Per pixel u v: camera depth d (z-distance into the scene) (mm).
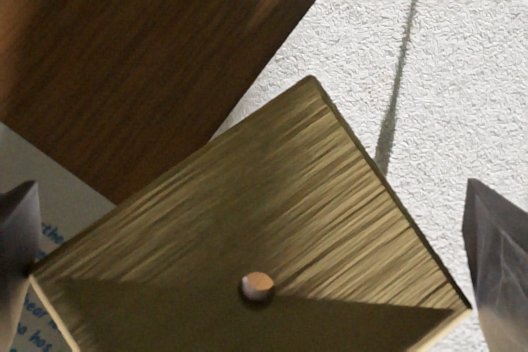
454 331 301
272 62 306
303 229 115
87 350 109
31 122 284
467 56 326
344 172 118
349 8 318
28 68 288
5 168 279
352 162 118
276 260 114
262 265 114
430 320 115
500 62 329
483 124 321
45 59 290
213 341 111
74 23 295
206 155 116
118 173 287
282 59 307
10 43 288
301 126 118
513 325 105
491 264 111
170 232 113
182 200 114
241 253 114
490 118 322
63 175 283
